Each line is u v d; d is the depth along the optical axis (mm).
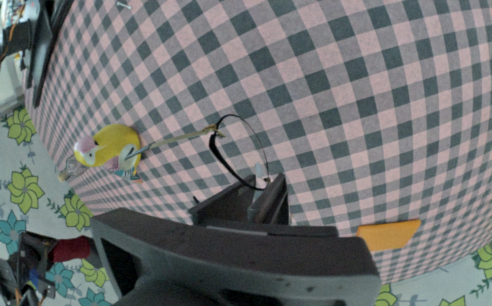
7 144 286
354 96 148
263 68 157
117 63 188
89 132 276
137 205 352
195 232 55
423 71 116
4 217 216
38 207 357
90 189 419
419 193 175
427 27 96
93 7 152
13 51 131
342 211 218
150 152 249
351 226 229
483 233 170
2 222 202
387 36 114
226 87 174
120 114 229
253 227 66
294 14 128
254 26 140
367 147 168
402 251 239
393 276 293
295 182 211
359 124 159
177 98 193
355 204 207
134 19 155
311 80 152
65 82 233
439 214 181
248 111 182
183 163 241
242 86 170
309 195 216
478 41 74
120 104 220
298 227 63
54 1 150
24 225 281
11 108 303
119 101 217
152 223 59
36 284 118
